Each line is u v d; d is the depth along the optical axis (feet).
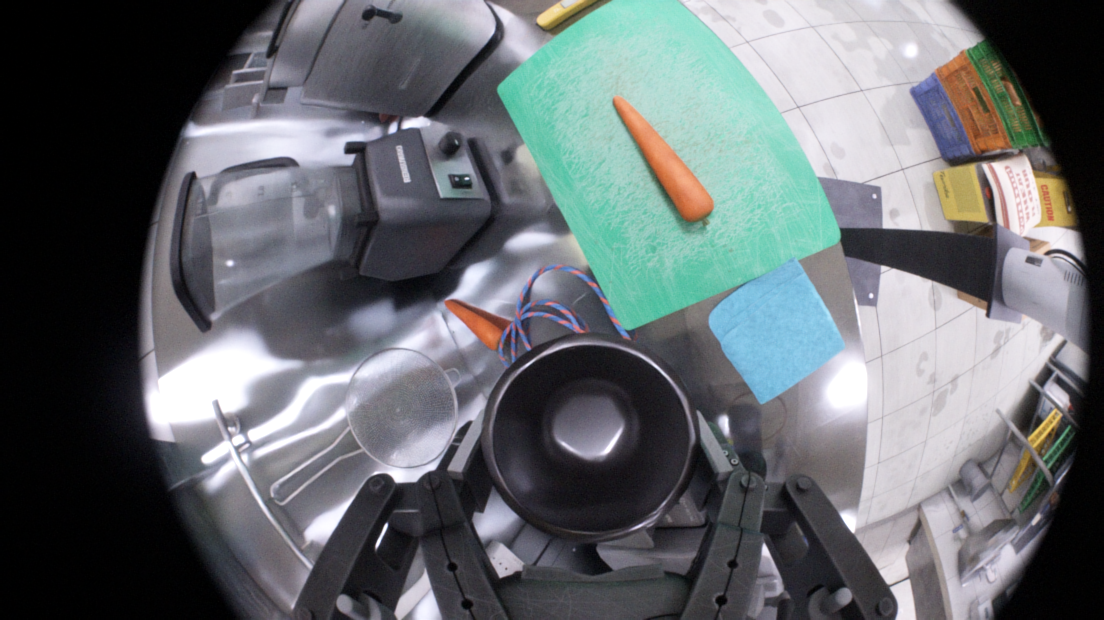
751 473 0.226
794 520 0.192
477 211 1.133
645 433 0.395
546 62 0.836
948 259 0.700
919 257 0.995
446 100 1.116
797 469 1.135
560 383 0.403
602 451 0.420
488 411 0.267
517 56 0.893
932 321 2.319
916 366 2.630
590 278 1.204
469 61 0.923
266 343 0.581
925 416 2.674
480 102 1.059
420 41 0.577
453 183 0.967
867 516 3.686
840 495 1.075
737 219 0.861
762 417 1.124
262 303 0.575
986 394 1.731
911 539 3.159
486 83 1.003
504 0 0.721
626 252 1.056
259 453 0.391
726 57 0.619
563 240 1.186
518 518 1.609
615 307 1.155
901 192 2.038
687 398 0.289
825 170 2.496
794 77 2.086
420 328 1.530
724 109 0.721
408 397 1.206
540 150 1.018
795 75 2.064
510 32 0.832
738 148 0.764
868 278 2.686
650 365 0.292
